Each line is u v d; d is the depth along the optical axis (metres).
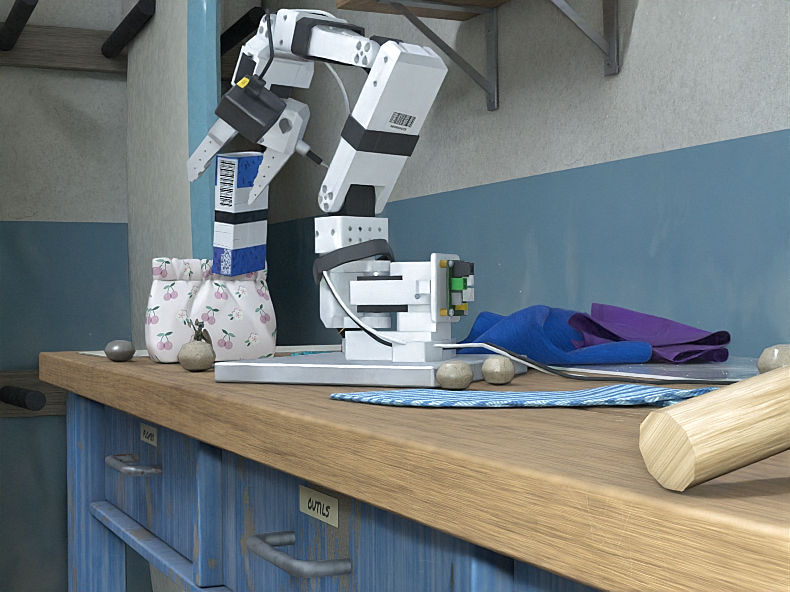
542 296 1.557
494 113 1.667
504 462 0.456
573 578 0.411
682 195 1.297
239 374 0.897
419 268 0.912
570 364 1.063
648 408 0.663
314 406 0.699
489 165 1.681
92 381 1.181
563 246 1.511
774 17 1.167
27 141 2.368
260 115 0.975
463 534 0.481
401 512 0.534
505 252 1.642
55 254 2.388
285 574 0.858
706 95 1.260
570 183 1.495
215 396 0.800
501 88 1.649
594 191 1.448
